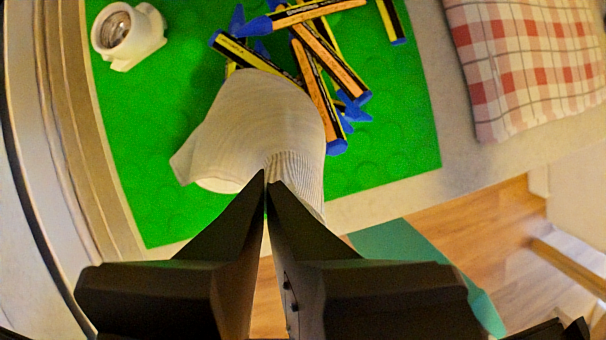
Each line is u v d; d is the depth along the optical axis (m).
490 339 0.273
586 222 1.076
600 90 0.258
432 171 0.258
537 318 1.597
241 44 0.179
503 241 1.381
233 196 0.238
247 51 0.179
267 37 0.215
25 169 0.166
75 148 0.246
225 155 0.148
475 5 0.215
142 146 0.220
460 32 0.222
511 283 1.462
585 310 1.731
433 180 0.259
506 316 1.525
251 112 0.151
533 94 0.246
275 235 0.101
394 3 0.219
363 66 0.228
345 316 0.052
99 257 0.246
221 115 0.163
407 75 0.234
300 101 0.165
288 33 0.216
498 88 0.237
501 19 0.228
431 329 0.050
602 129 0.279
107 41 0.171
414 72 0.234
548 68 0.244
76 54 0.256
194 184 0.232
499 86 0.238
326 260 0.074
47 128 0.203
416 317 0.053
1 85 0.144
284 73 0.189
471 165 0.261
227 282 0.062
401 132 0.243
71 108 0.244
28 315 0.129
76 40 0.255
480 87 0.230
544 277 1.508
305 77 0.186
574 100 0.255
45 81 0.200
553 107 0.252
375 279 0.052
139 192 0.227
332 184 0.246
